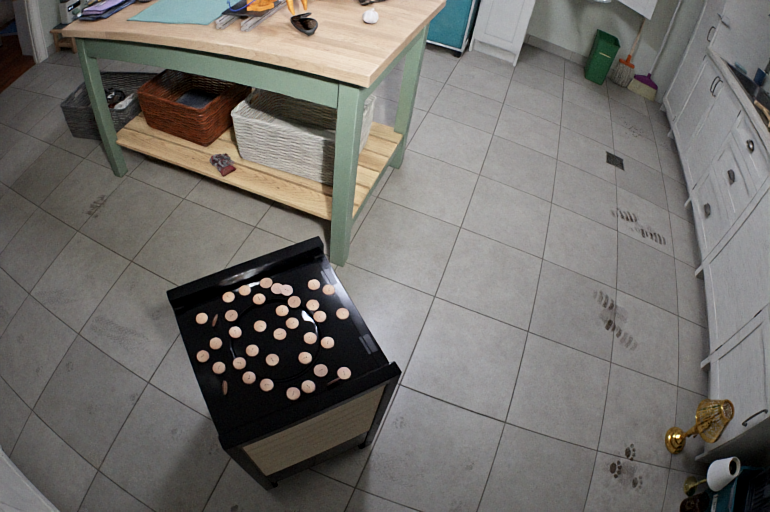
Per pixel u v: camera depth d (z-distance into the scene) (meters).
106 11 1.292
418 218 2.009
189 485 1.207
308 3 1.351
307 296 0.995
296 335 0.937
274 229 1.881
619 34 3.007
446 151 2.328
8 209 1.771
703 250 1.966
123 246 1.735
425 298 1.757
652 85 3.137
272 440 0.825
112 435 1.252
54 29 2.683
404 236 1.936
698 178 2.214
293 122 1.983
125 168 1.979
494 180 2.235
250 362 0.886
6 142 2.101
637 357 1.677
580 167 2.419
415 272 1.827
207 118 1.877
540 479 1.343
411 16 1.349
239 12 1.195
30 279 1.554
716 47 2.161
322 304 0.987
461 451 1.395
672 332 1.774
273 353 0.905
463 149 2.358
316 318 0.961
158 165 2.054
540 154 2.433
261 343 0.915
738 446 1.182
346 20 1.273
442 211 2.053
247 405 0.826
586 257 1.990
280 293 0.990
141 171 2.018
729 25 1.958
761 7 1.630
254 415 0.815
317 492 1.263
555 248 1.999
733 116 1.822
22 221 1.738
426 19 1.367
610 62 2.998
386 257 1.857
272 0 1.194
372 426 1.156
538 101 2.821
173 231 1.815
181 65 1.299
